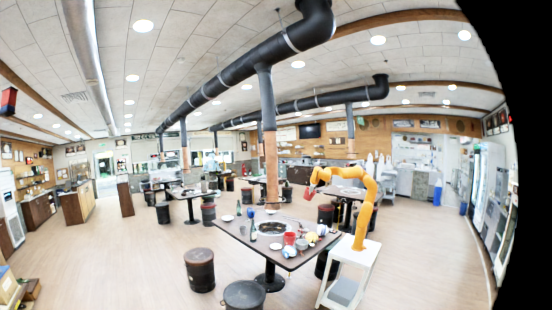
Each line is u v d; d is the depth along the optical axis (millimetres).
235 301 1154
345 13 799
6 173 2109
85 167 6263
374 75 1800
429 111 2412
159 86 2652
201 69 2214
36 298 1185
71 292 1536
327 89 2903
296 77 2497
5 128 1857
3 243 1659
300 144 7511
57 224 3862
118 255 2591
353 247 1184
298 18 1049
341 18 885
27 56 713
